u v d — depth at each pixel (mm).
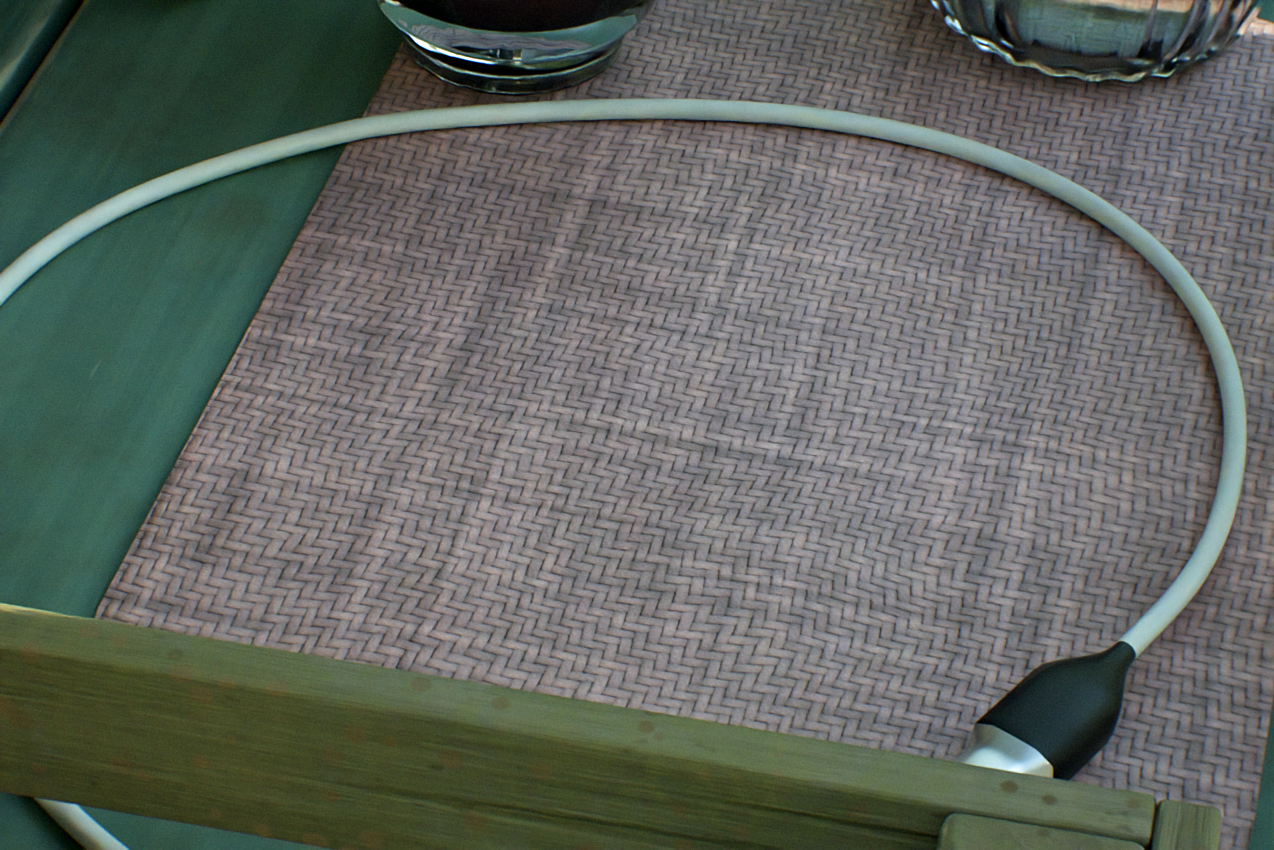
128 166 604
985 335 574
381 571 525
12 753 419
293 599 520
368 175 601
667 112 615
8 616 413
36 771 420
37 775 421
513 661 512
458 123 610
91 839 480
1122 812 395
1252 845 492
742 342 570
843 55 634
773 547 533
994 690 511
